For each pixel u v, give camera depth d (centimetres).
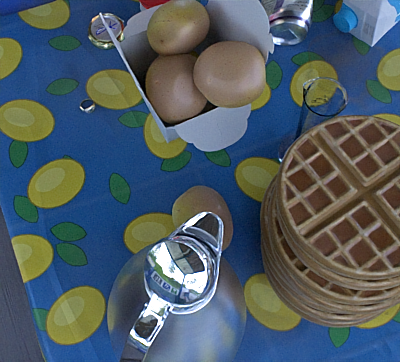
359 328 84.7
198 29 82.6
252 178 91.4
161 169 91.7
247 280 86.6
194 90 82.9
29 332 157.7
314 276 71.6
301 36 96.2
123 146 92.9
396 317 85.1
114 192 90.5
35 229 88.6
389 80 96.7
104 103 95.1
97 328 84.4
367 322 84.9
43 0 99.1
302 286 73.1
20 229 88.6
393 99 95.7
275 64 97.5
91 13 100.1
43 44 98.3
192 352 65.0
